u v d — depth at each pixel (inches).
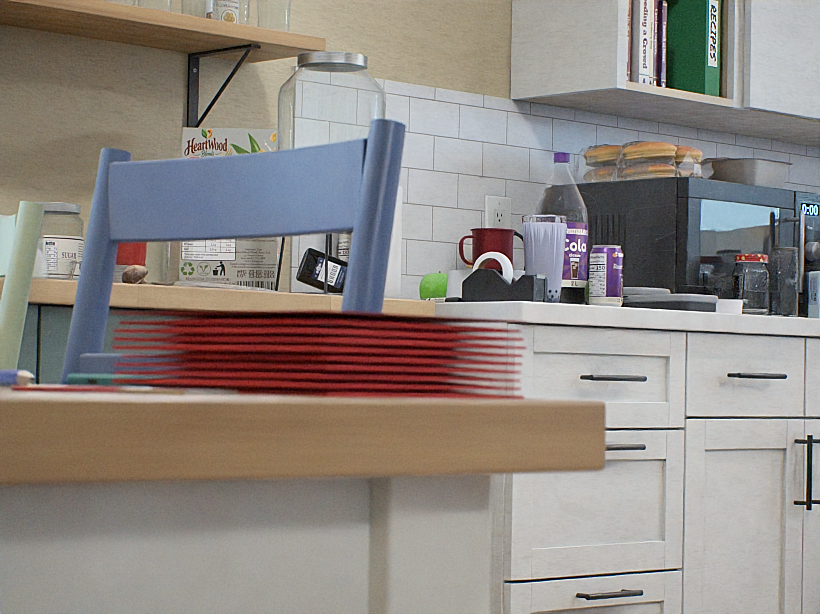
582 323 155.74
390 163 58.60
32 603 39.38
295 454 40.52
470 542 46.67
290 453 40.43
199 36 154.03
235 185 64.29
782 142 215.16
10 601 39.04
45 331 131.67
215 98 160.30
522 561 151.97
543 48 184.69
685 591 164.92
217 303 139.87
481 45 184.98
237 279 156.49
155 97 160.13
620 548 159.54
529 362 152.67
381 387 43.90
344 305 58.16
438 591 45.96
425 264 179.52
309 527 44.17
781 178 187.04
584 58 181.26
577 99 186.54
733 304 172.73
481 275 156.60
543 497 154.05
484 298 156.37
